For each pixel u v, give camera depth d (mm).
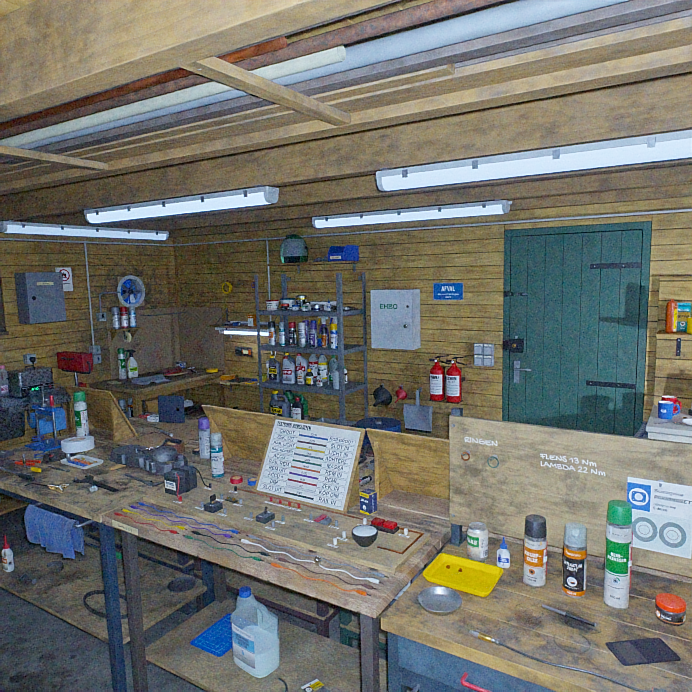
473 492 1840
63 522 2221
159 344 5667
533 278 3914
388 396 4580
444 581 1650
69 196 3091
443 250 4237
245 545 1882
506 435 1757
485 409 4216
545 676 1294
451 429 1854
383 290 4378
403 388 4537
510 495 1774
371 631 1600
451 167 1929
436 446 2052
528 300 3950
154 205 2736
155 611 2511
